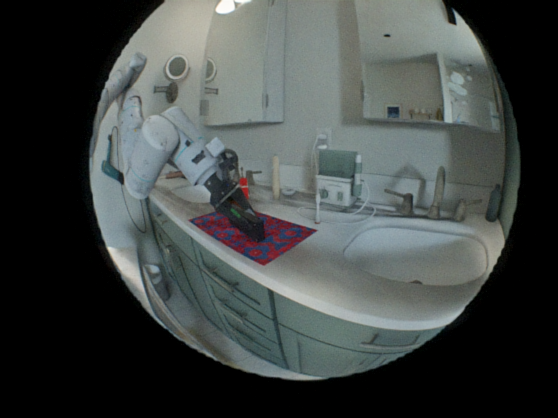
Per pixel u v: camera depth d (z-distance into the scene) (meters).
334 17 0.755
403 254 0.587
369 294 0.288
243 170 1.157
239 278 0.445
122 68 0.303
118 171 0.844
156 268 1.042
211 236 0.481
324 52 0.815
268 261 0.396
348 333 0.288
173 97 1.197
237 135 1.182
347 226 0.564
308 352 0.379
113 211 0.824
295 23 0.868
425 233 0.548
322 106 0.860
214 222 0.565
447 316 0.160
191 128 0.447
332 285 0.322
